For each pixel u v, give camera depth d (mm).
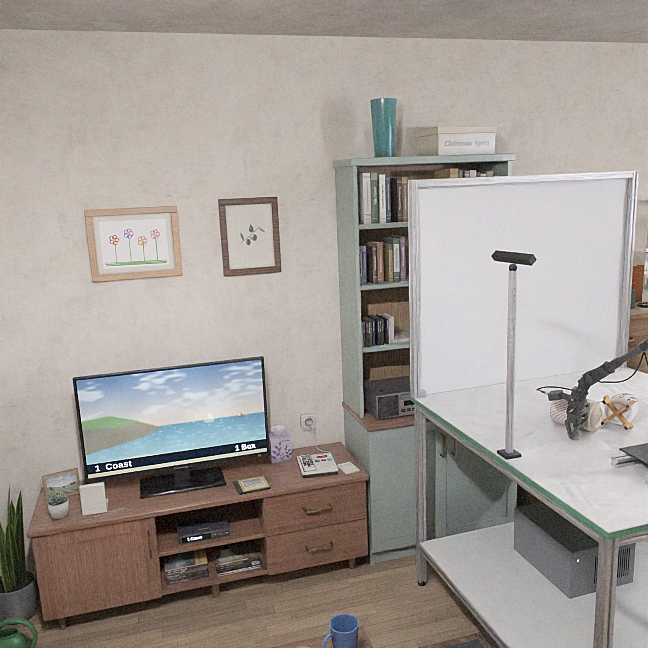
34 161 2747
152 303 2997
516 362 2968
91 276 2900
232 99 2924
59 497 2694
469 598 2529
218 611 2872
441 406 2695
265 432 3024
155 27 2698
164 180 2909
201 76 2868
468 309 2839
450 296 2799
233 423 2972
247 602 2926
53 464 3011
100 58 2743
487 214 2779
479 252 2802
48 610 2690
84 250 2871
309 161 3075
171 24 2660
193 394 2893
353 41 3026
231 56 2888
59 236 2831
